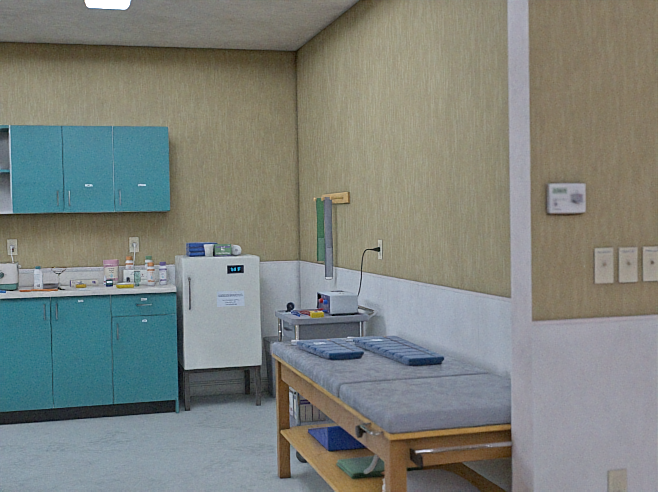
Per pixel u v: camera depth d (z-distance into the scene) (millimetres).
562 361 2871
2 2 5371
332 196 6132
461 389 3351
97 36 6414
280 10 5715
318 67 6466
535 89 2832
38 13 5672
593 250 2900
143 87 6814
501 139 3681
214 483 4647
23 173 6290
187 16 5836
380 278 5208
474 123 3930
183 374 6939
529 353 2868
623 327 2927
